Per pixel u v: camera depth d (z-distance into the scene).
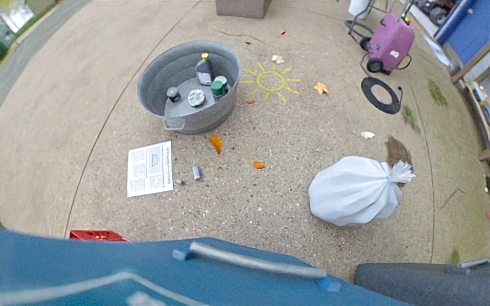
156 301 0.099
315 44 1.232
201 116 0.735
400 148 0.886
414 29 1.668
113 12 1.823
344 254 0.691
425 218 0.715
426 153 0.871
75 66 1.309
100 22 1.730
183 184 0.816
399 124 0.953
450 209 0.711
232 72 0.927
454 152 0.870
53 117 1.044
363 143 0.901
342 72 1.112
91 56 1.337
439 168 0.827
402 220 0.727
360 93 1.040
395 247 0.677
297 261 0.519
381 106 0.994
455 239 0.626
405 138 0.914
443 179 0.795
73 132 0.966
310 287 0.234
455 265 0.317
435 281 0.229
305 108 0.985
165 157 0.879
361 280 0.558
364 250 0.690
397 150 0.881
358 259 0.676
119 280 0.104
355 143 0.901
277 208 0.785
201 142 0.911
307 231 0.742
